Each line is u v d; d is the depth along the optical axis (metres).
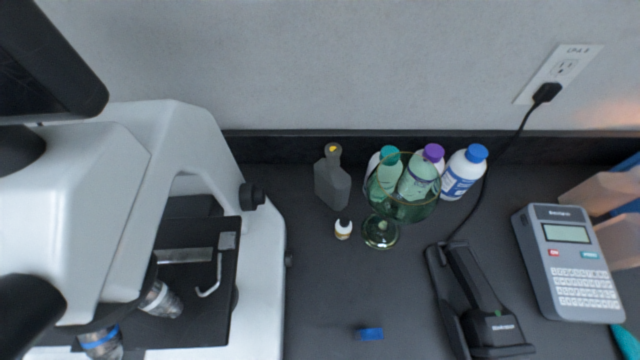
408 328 0.415
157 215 0.194
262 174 0.585
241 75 0.426
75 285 0.119
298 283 0.456
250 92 0.456
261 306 0.387
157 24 0.356
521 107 0.471
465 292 0.398
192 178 0.288
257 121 0.517
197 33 0.366
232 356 0.353
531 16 0.337
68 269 0.116
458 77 0.421
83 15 0.345
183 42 0.378
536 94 0.428
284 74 0.423
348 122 0.515
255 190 0.412
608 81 0.418
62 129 0.148
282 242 0.443
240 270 0.417
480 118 0.498
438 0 0.324
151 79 0.434
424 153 0.445
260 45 0.381
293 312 0.431
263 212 0.473
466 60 0.394
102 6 0.336
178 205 0.308
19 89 0.079
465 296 0.424
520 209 0.524
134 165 0.164
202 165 0.278
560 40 0.363
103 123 0.151
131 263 0.163
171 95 0.464
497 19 0.342
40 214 0.114
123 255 0.157
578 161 0.566
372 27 0.356
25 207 0.114
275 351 0.356
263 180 0.577
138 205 0.174
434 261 0.456
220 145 0.335
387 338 0.408
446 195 0.522
